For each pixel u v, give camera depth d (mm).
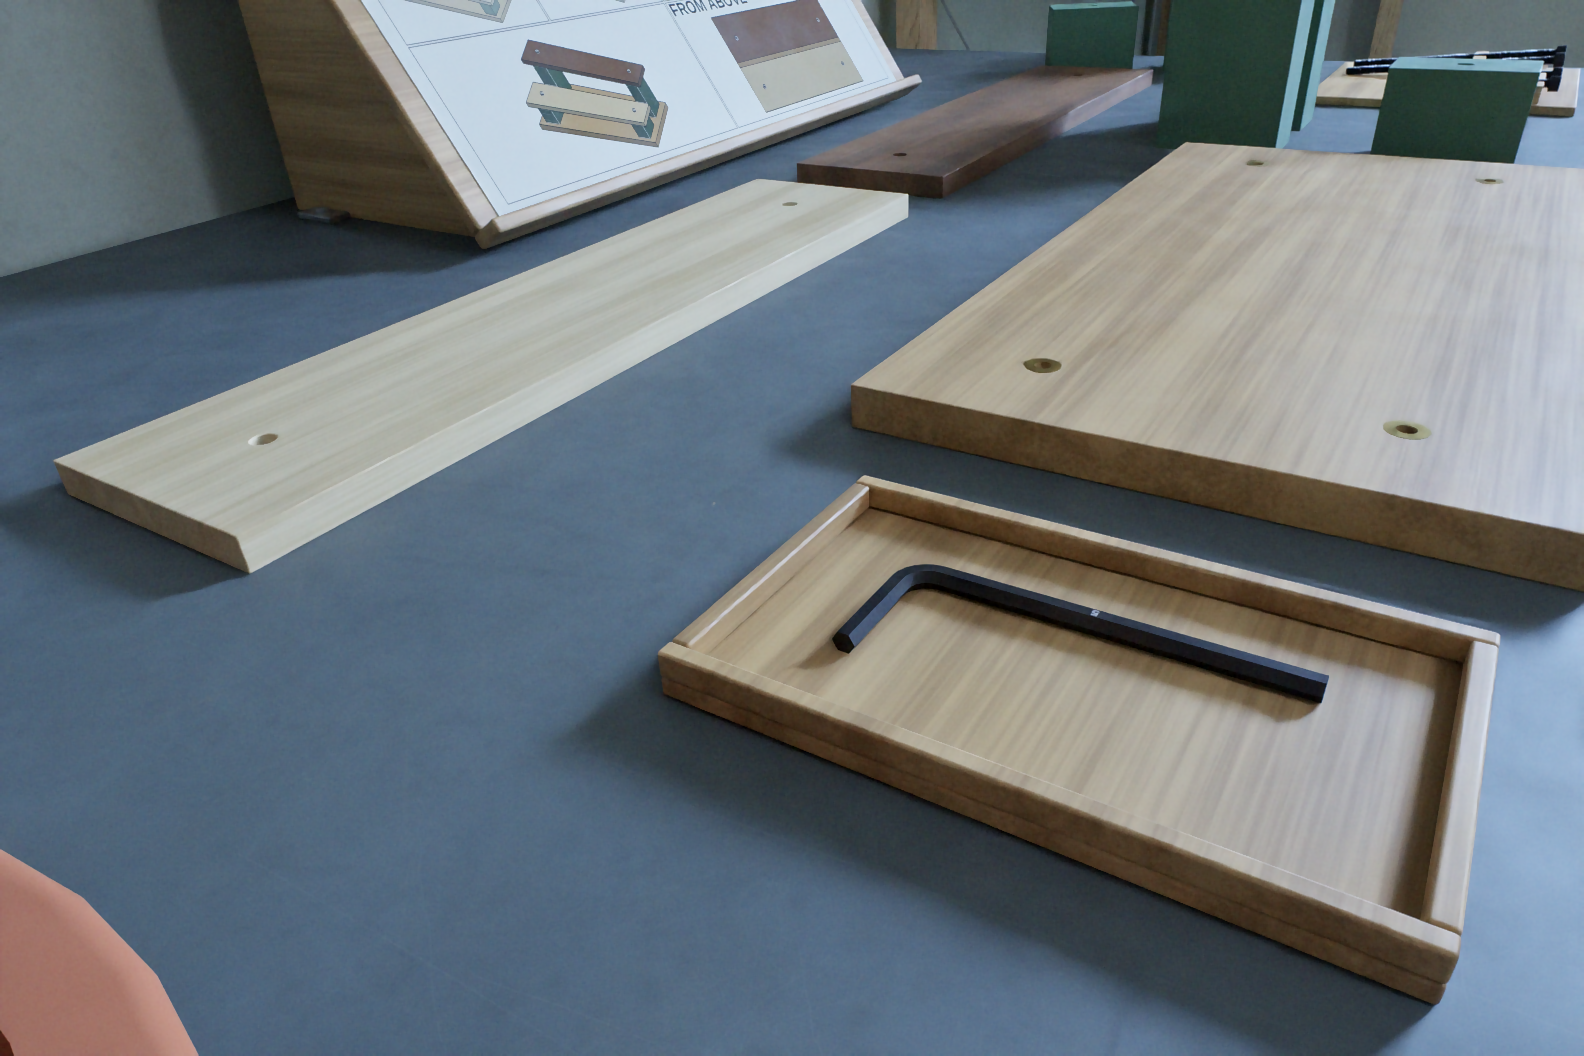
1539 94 686
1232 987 166
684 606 261
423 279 501
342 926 184
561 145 570
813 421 348
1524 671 226
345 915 186
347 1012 169
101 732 231
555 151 566
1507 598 248
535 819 203
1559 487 260
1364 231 445
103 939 71
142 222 611
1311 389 315
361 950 179
